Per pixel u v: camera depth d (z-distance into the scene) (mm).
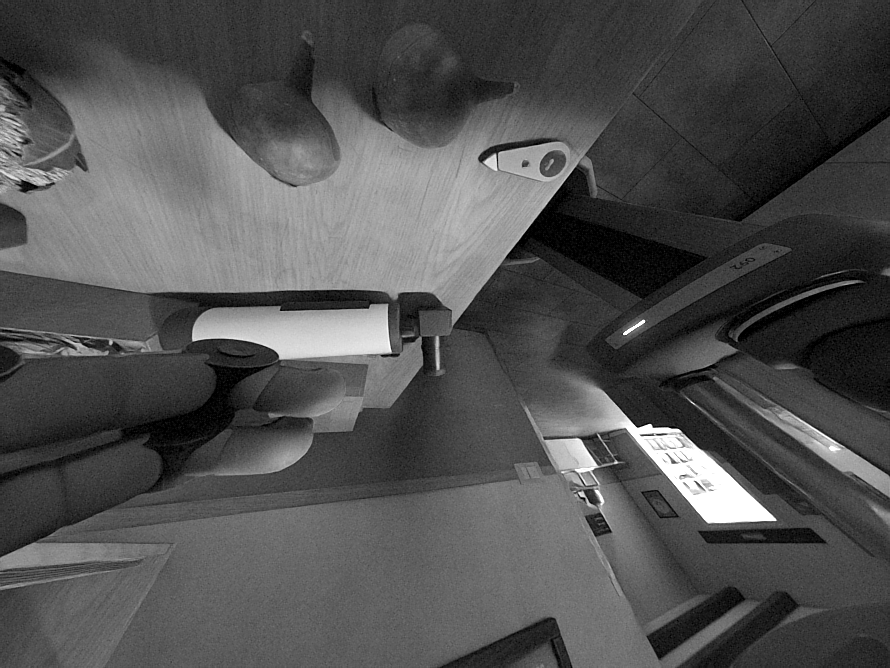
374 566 546
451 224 286
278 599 463
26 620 274
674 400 2566
